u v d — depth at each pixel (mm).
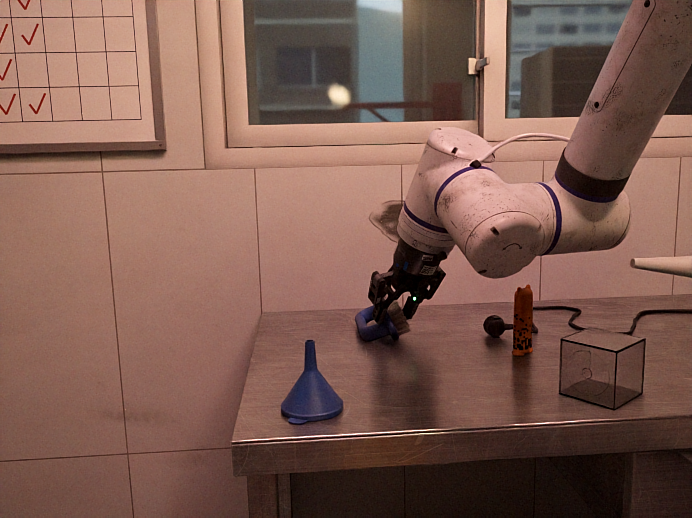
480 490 1401
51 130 1191
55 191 1222
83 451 1314
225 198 1250
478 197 781
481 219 758
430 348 1021
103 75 1181
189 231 1255
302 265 1284
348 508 1383
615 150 735
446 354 989
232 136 1299
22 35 1158
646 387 830
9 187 1214
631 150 735
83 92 1184
